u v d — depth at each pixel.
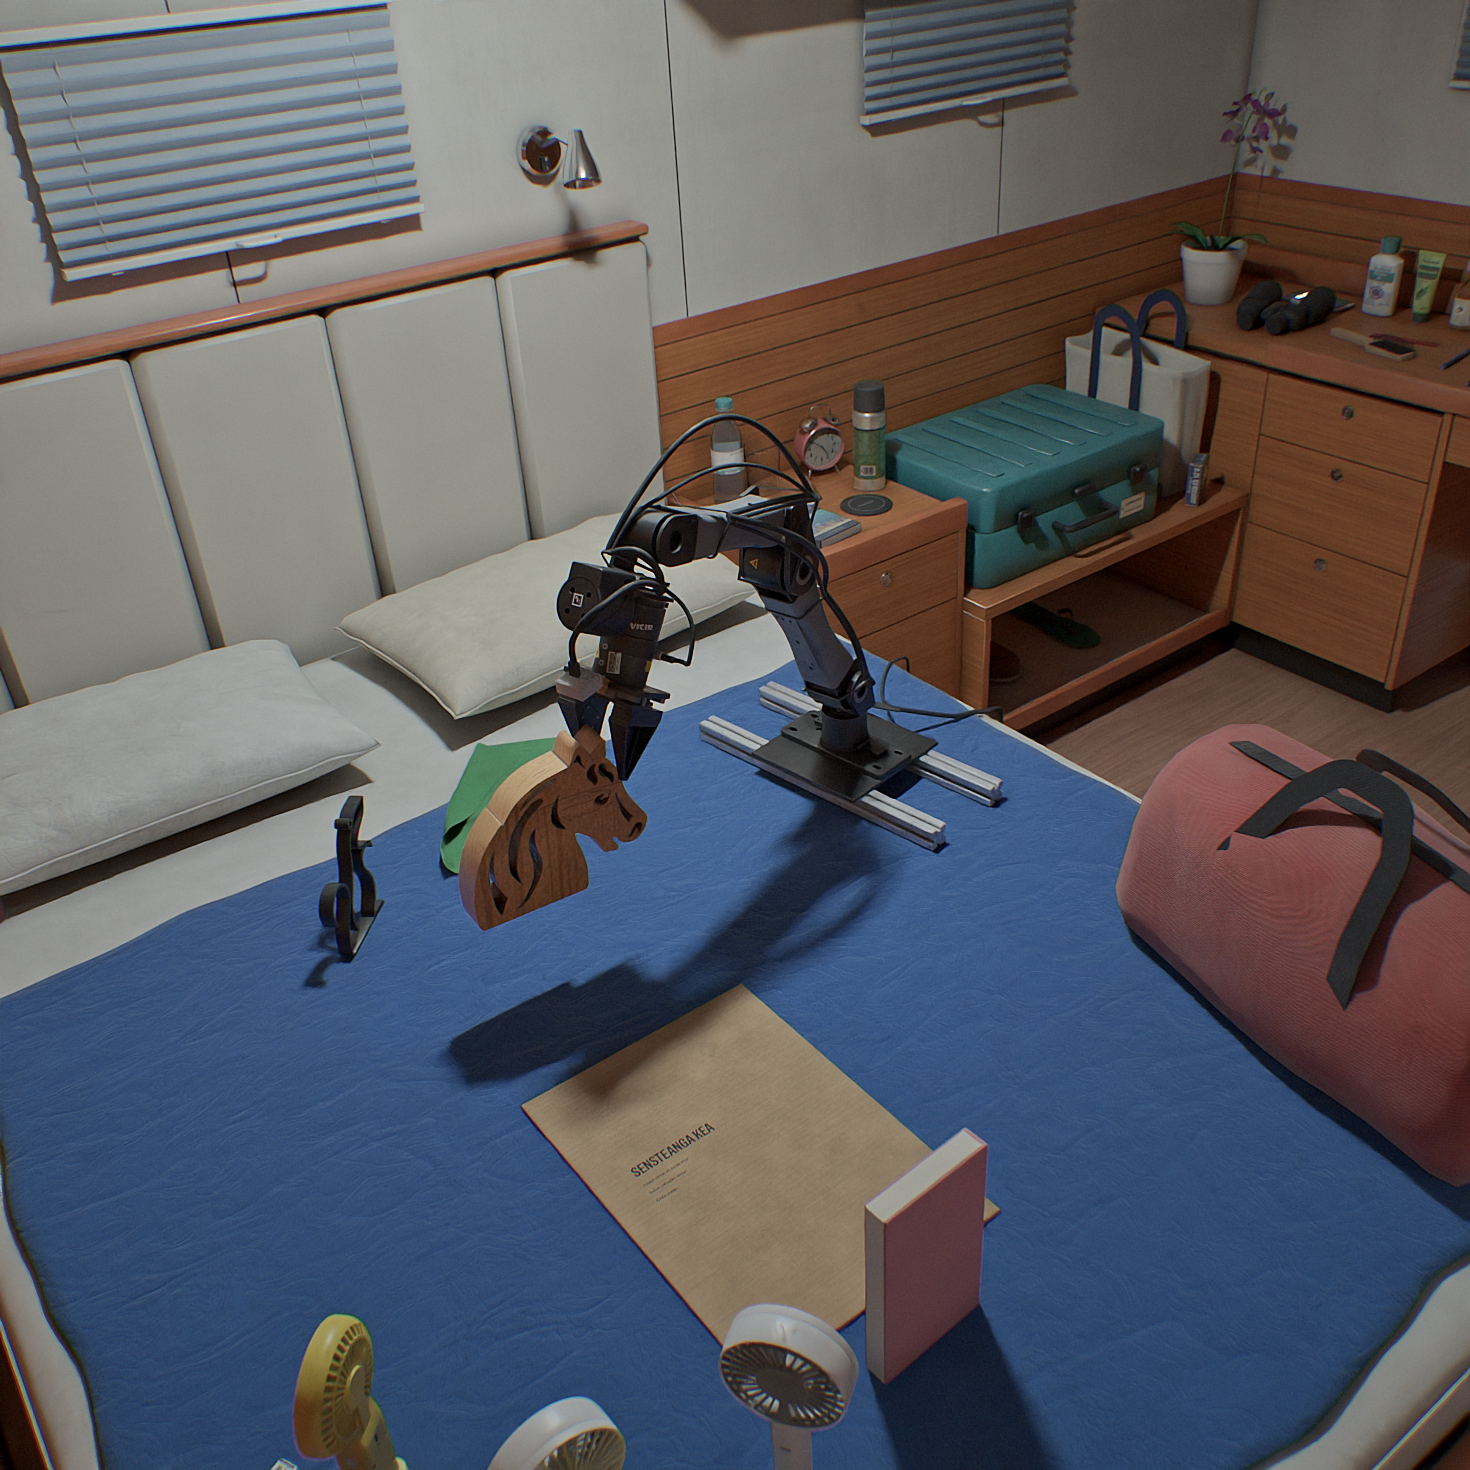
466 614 2.261
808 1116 1.501
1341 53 3.216
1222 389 3.213
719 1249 1.366
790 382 2.932
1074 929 1.736
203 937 1.810
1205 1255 1.337
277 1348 1.306
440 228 2.352
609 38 2.398
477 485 2.520
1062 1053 1.564
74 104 1.952
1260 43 3.360
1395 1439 1.203
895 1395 1.235
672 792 2.031
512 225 2.426
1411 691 3.305
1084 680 3.161
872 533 2.671
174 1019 1.685
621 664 1.540
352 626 2.369
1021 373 3.344
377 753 2.171
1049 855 1.862
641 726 1.591
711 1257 1.359
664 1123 1.503
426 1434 1.227
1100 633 3.394
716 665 2.347
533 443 2.555
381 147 2.222
